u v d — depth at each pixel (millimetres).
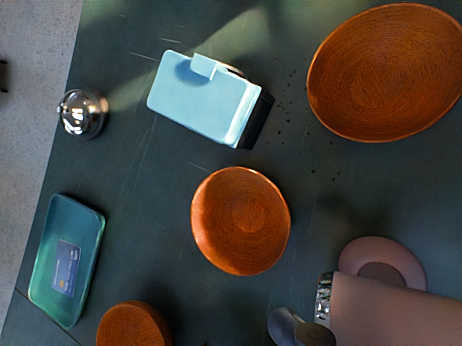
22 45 2018
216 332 412
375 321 171
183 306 435
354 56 324
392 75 316
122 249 486
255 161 387
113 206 495
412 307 174
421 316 169
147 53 464
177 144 440
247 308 392
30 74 1988
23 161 2022
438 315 168
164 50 450
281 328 162
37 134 1962
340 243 344
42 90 1940
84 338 520
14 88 2058
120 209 488
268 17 381
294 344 154
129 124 480
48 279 554
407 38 299
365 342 167
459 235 301
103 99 494
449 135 303
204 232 379
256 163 386
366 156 332
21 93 2028
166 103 342
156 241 456
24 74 2013
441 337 160
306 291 360
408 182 317
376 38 310
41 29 1936
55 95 1888
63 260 536
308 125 359
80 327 524
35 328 573
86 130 481
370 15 291
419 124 279
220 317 409
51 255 551
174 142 442
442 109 267
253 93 315
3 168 2111
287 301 370
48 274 554
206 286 418
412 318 169
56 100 1885
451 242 303
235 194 387
